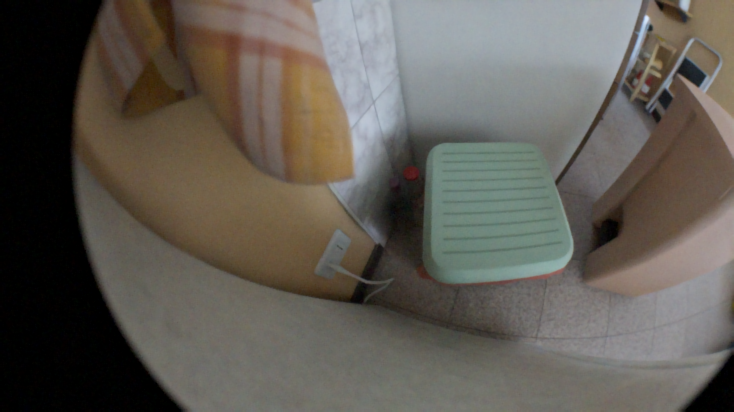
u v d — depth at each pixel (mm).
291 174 129
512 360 205
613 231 584
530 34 372
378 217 616
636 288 398
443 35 438
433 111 620
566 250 287
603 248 529
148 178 68
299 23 94
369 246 604
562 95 443
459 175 407
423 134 708
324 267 372
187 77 101
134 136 51
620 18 259
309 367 62
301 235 312
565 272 593
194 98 115
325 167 147
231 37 62
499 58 437
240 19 61
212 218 148
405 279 628
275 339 70
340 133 152
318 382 52
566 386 86
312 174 140
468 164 425
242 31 65
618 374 76
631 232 410
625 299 454
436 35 443
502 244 309
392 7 416
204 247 131
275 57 86
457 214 351
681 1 540
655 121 1173
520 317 511
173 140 98
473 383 108
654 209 355
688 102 262
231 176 176
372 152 509
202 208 135
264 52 80
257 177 217
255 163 116
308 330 115
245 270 190
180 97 98
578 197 801
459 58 470
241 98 81
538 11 330
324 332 130
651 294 420
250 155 107
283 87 97
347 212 457
